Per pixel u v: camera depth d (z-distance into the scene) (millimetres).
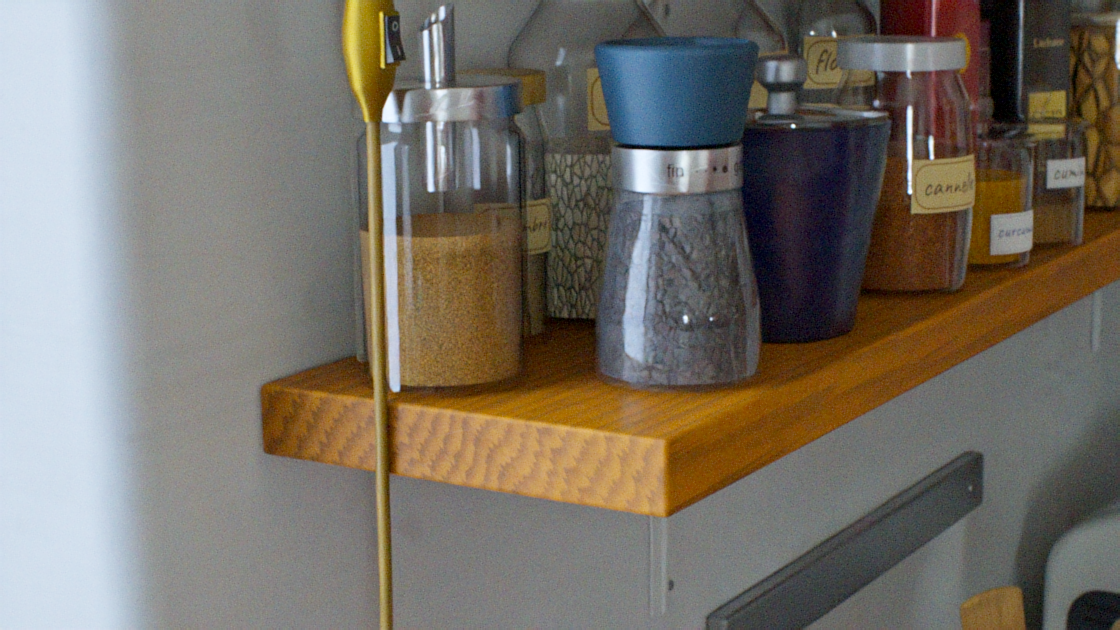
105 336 789
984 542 1634
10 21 785
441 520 979
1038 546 1754
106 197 779
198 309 820
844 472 1382
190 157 808
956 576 1586
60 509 815
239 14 825
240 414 848
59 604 826
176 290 808
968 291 1028
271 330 860
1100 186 1278
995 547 1658
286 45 852
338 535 911
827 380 868
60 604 825
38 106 784
